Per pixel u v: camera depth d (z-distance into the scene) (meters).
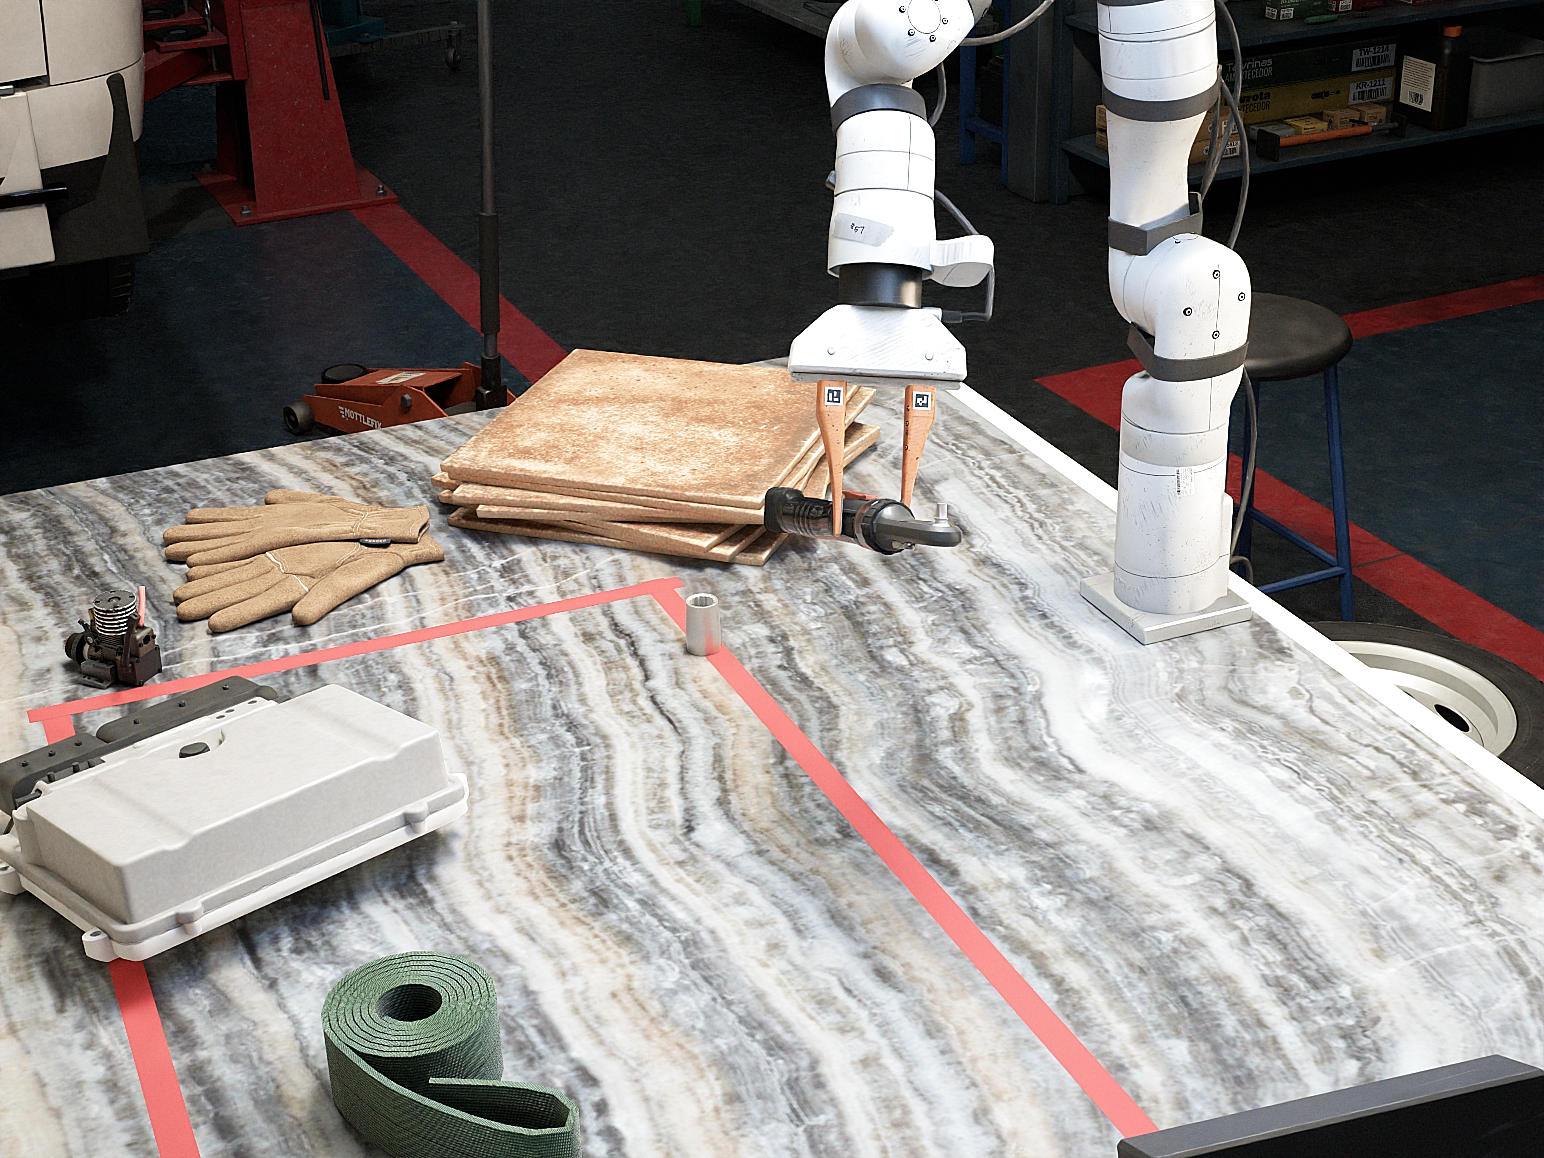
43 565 2.157
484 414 2.476
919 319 1.552
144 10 6.331
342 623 2.030
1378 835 1.672
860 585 2.071
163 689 1.926
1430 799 1.715
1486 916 1.576
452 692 1.908
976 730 1.827
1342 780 1.743
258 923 1.609
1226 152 5.918
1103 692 1.878
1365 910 1.586
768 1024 1.488
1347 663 1.918
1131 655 1.935
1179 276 1.827
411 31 7.735
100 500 2.293
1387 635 3.499
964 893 1.619
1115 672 1.909
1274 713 1.839
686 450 2.199
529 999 1.520
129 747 1.728
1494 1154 0.635
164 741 1.728
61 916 1.623
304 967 1.559
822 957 1.554
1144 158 1.822
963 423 2.415
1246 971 1.526
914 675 1.913
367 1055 1.380
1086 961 1.541
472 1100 1.355
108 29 4.043
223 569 2.109
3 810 1.721
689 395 2.331
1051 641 1.962
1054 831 1.689
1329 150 5.968
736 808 1.730
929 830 1.695
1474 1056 1.439
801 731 1.833
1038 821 1.702
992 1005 1.500
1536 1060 1.434
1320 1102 0.641
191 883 1.537
